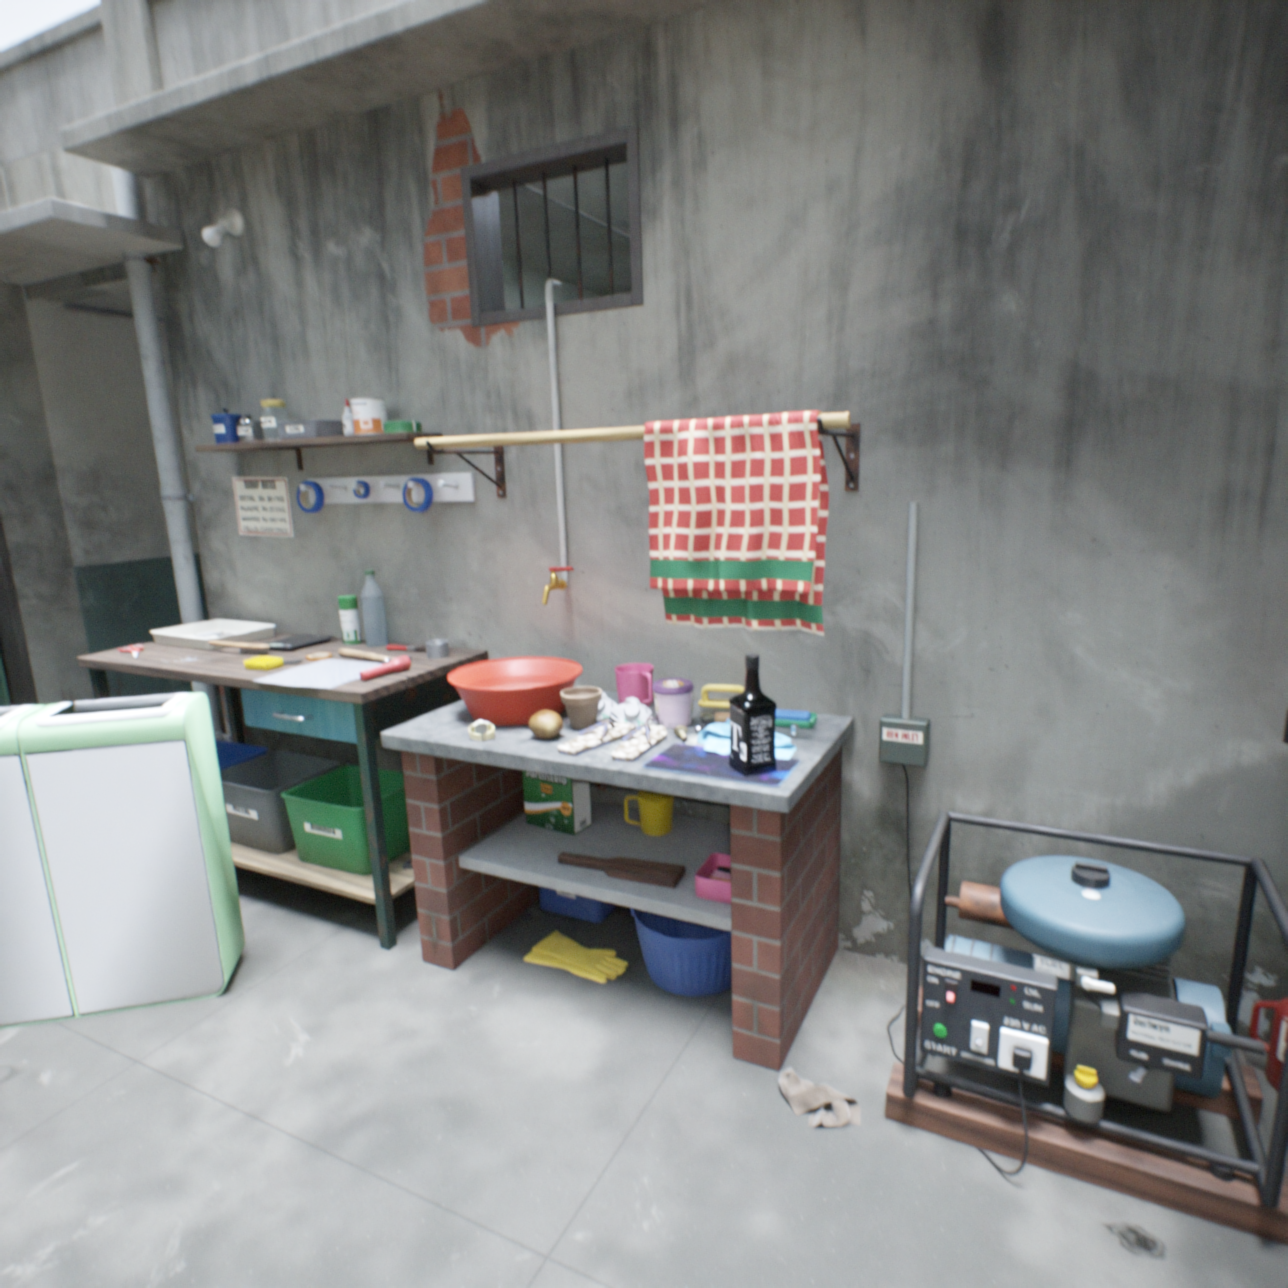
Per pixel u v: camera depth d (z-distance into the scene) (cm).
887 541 210.9
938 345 196.1
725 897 203.5
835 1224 153.9
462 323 255.2
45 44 310.3
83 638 382.3
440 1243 152.6
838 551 217.1
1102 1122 161.6
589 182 346.1
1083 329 182.3
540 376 246.7
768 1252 148.8
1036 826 189.3
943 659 210.7
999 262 186.8
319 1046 206.8
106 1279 147.7
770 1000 189.9
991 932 219.9
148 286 308.8
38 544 362.8
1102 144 173.9
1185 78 165.6
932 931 227.3
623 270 499.4
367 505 288.7
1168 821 195.1
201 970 225.6
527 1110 183.8
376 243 263.6
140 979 222.5
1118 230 175.7
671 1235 152.7
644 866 219.2
